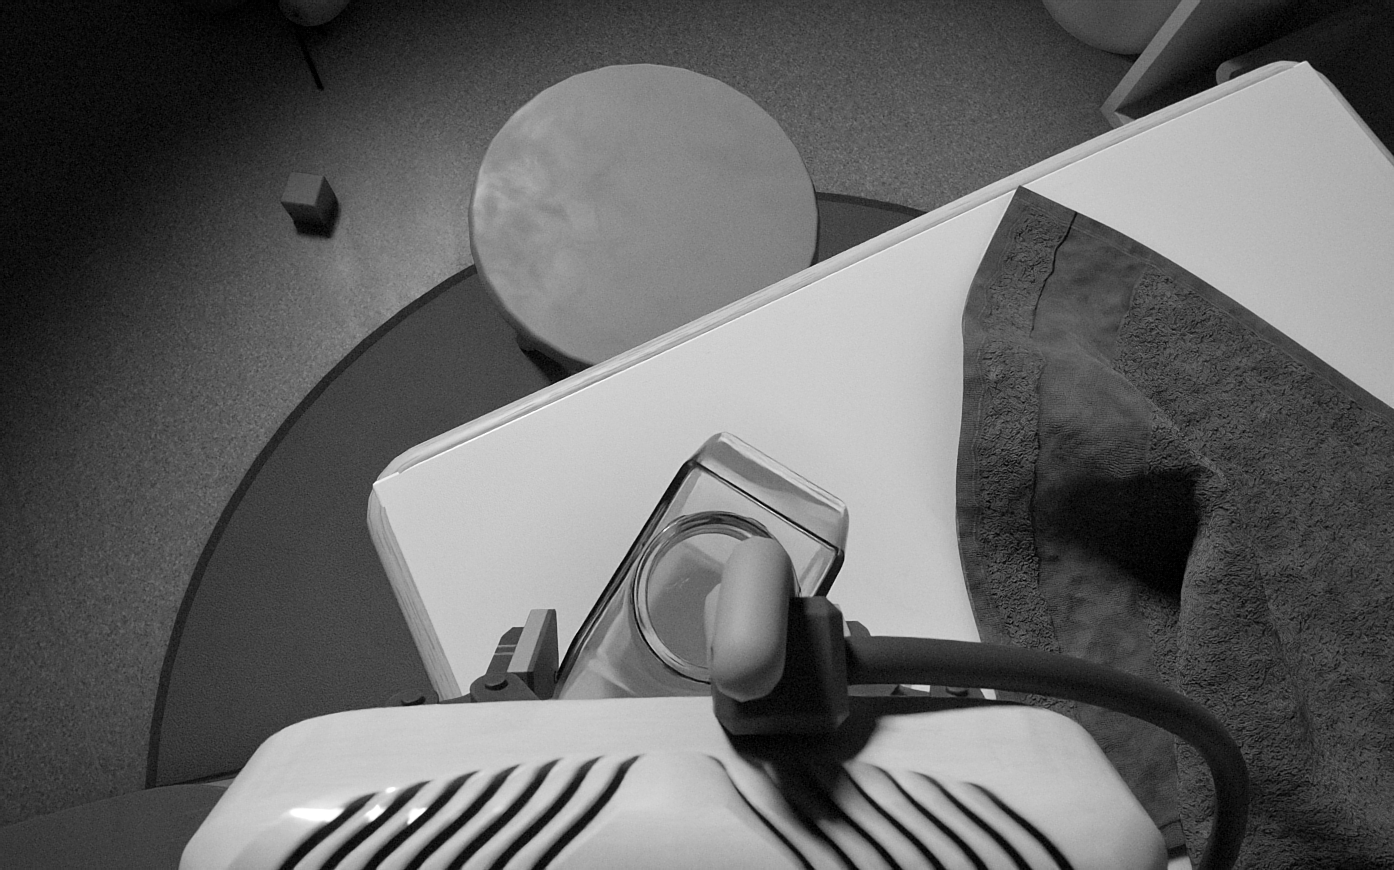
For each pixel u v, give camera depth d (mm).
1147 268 395
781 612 70
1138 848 71
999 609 344
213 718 789
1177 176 417
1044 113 1055
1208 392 379
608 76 669
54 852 486
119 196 941
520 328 610
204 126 973
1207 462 319
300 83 997
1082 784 74
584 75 667
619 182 643
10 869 483
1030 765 75
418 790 74
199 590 822
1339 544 363
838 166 1012
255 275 924
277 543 840
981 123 1043
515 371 907
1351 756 333
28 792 762
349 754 78
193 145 965
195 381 886
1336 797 307
